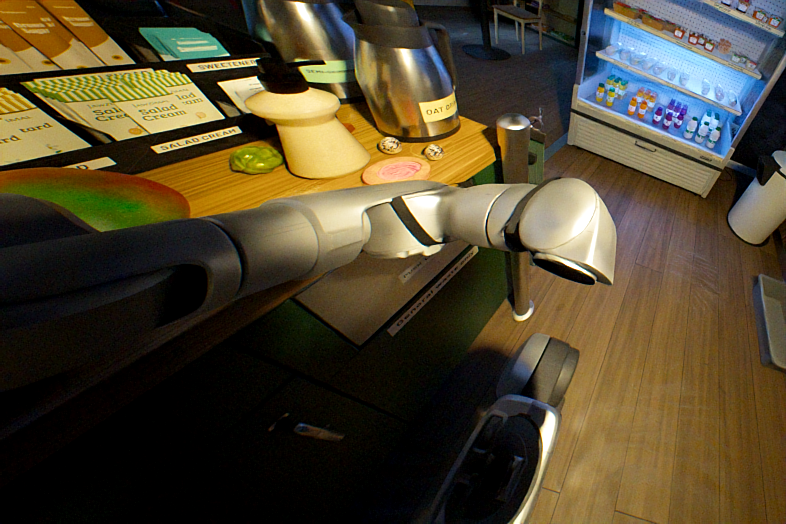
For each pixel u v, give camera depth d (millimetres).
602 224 202
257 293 249
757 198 1616
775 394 1081
